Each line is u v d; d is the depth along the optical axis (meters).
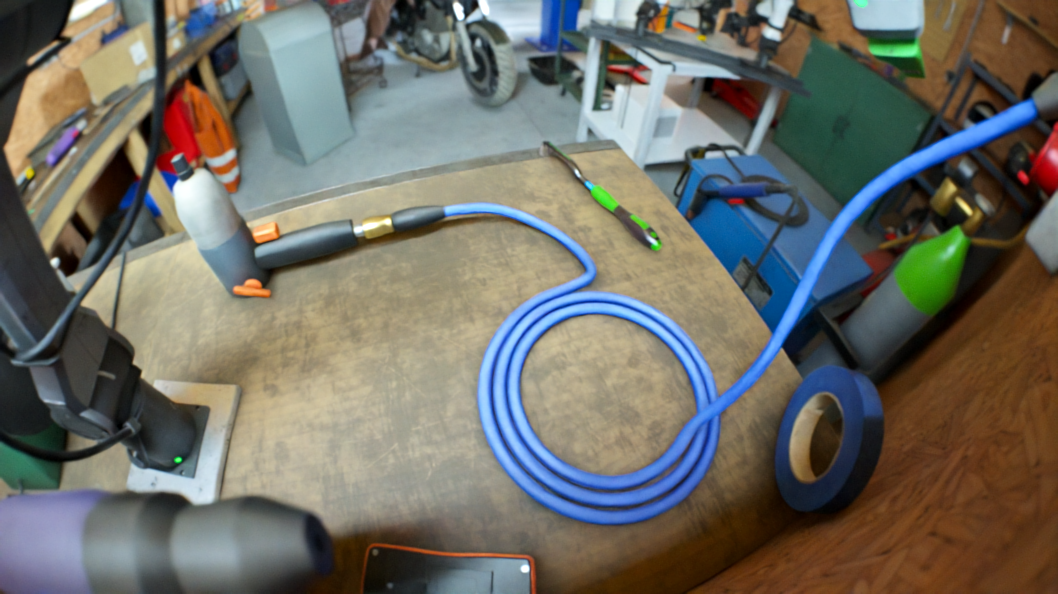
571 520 0.290
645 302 0.434
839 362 0.737
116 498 0.080
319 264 0.455
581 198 0.547
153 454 0.242
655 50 1.392
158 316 0.393
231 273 0.378
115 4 1.096
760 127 1.763
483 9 2.209
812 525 0.232
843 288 0.736
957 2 0.947
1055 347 0.091
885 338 0.611
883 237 1.944
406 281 0.442
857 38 1.802
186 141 1.733
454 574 0.233
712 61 1.342
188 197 0.302
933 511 0.104
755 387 0.367
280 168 2.107
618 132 1.954
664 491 0.295
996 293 0.486
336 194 0.542
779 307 0.823
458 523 0.285
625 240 0.497
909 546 0.096
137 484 0.249
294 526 0.094
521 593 0.223
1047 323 0.123
